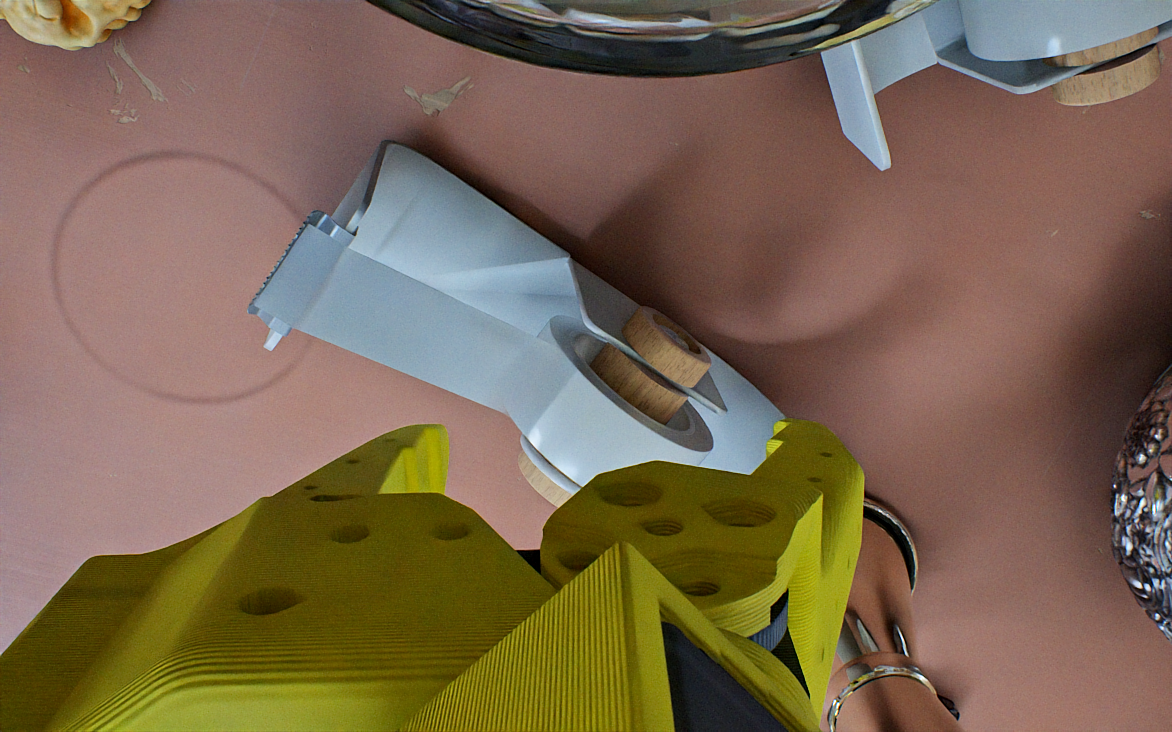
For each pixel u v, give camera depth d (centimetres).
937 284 22.9
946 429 24.4
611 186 21.4
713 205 21.8
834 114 21.3
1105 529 25.9
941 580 26.0
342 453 23.2
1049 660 27.3
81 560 23.6
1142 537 22.0
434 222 21.1
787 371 23.4
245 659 7.3
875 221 22.3
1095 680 27.7
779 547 8.4
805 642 10.4
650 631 5.6
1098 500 25.5
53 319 21.4
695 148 21.3
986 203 22.3
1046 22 16.6
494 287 21.8
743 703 5.9
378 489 13.6
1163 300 23.6
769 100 21.1
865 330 23.2
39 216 20.6
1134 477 22.3
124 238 20.9
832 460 14.1
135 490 23.0
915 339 23.4
